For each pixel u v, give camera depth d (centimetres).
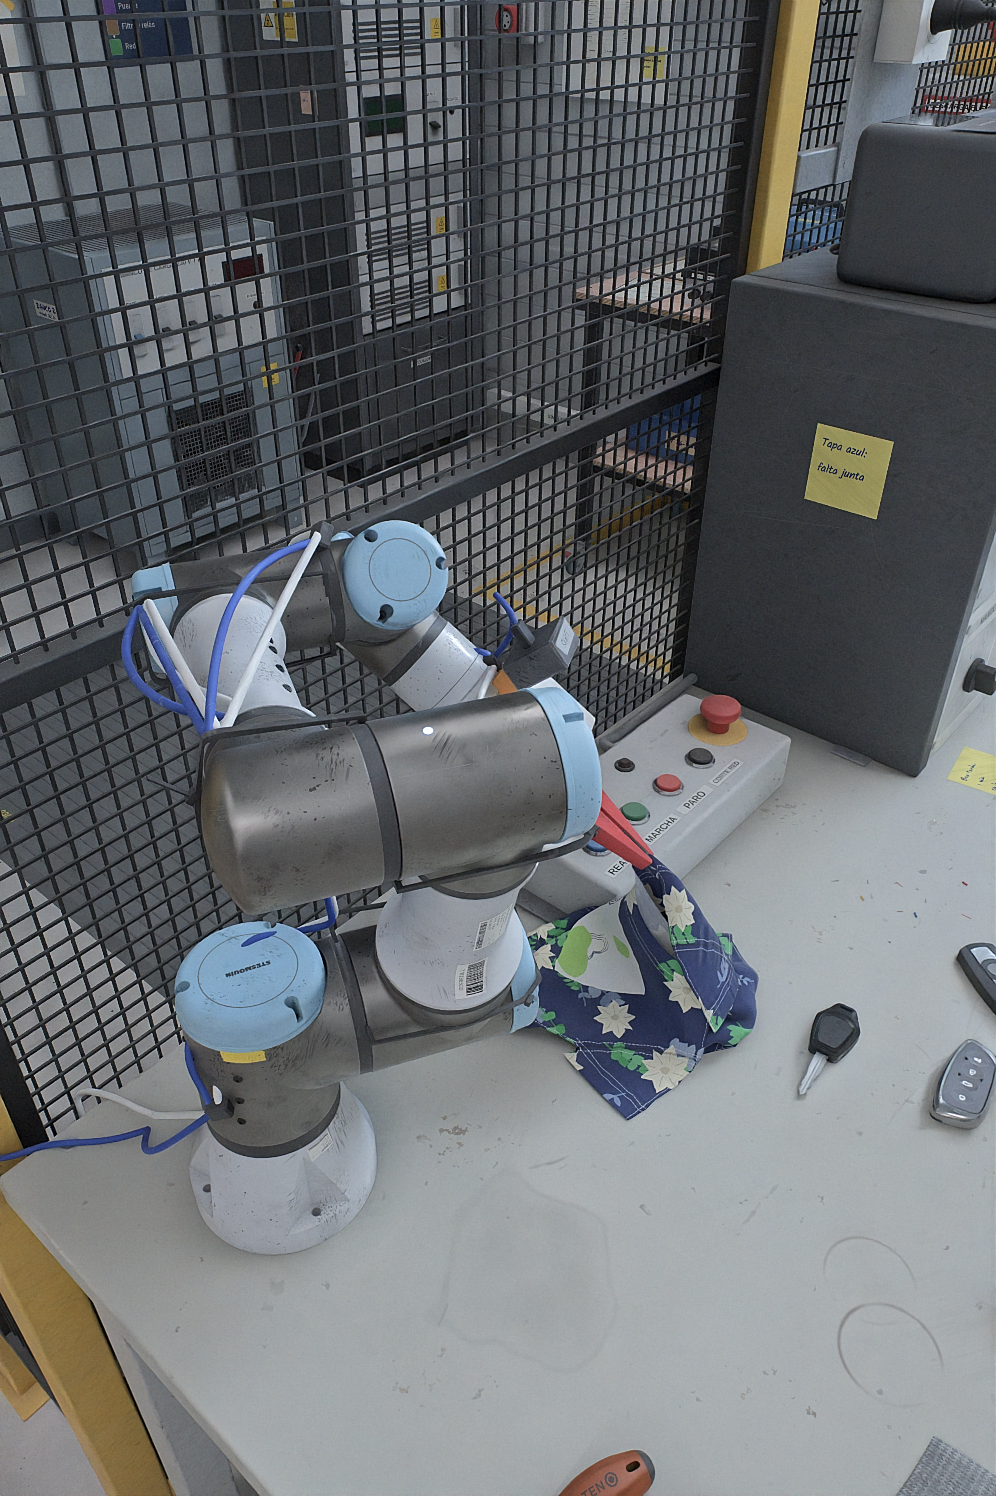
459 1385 65.7
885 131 92.7
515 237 86.4
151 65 314.3
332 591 64.3
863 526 105.1
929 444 97.4
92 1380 98.7
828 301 97.5
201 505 319.8
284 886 46.3
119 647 71.4
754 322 103.0
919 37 108.2
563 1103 81.8
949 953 94.1
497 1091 82.7
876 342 96.4
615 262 97.3
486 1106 81.6
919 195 93.0
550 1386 65.6
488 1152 78.5
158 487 70.1
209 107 62.8
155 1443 101.0
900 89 118.1
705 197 103.4
